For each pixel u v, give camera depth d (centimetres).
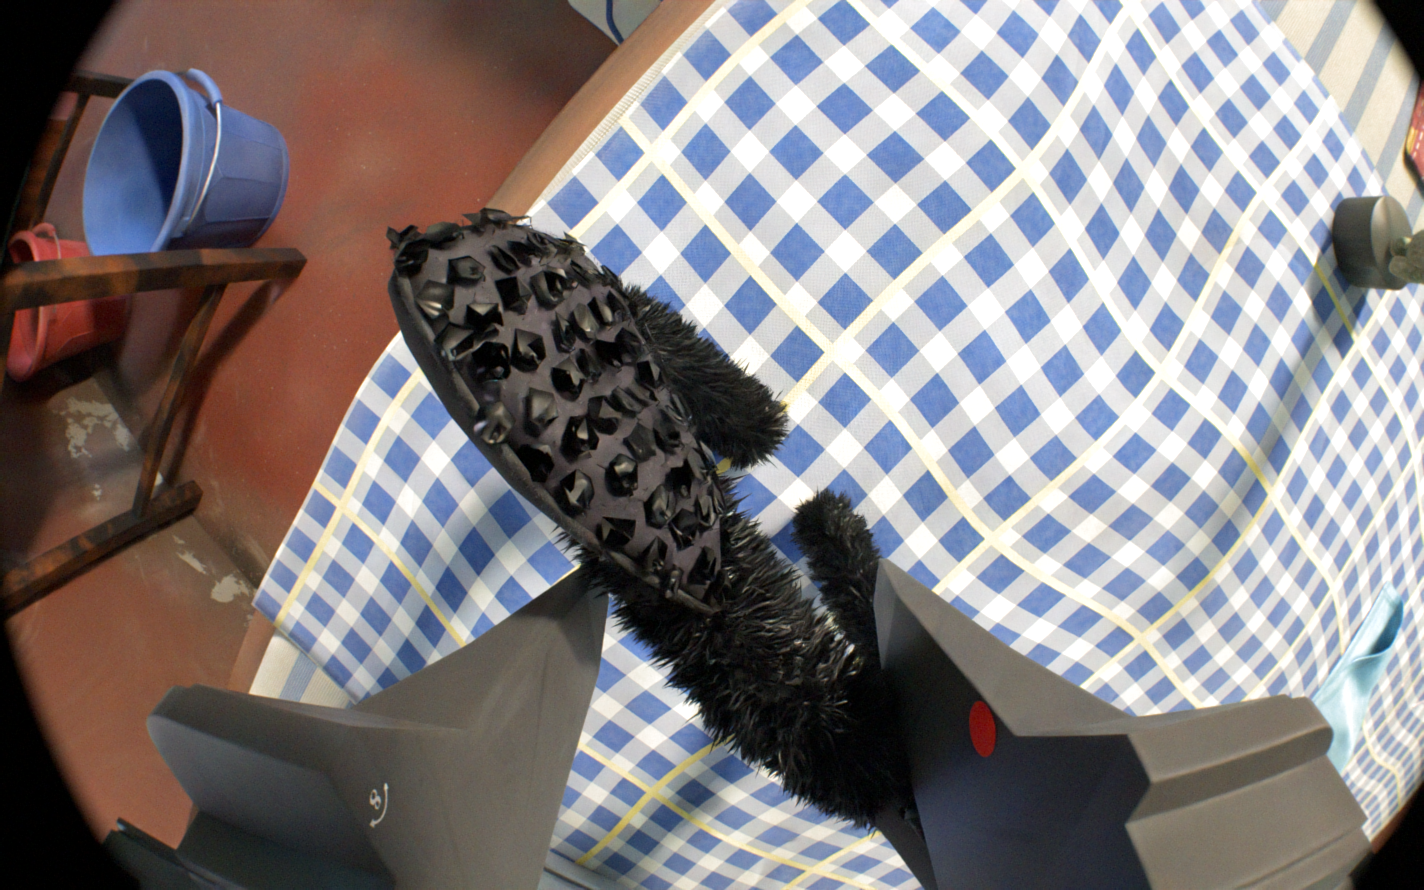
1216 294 22.7
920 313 23.4
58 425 65.3
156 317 75.7
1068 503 24.8
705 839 29.0
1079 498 24.7
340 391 77.6
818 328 23.6
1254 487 24.4
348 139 70.3
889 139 22.0
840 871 29.5
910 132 21.9
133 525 64.9
